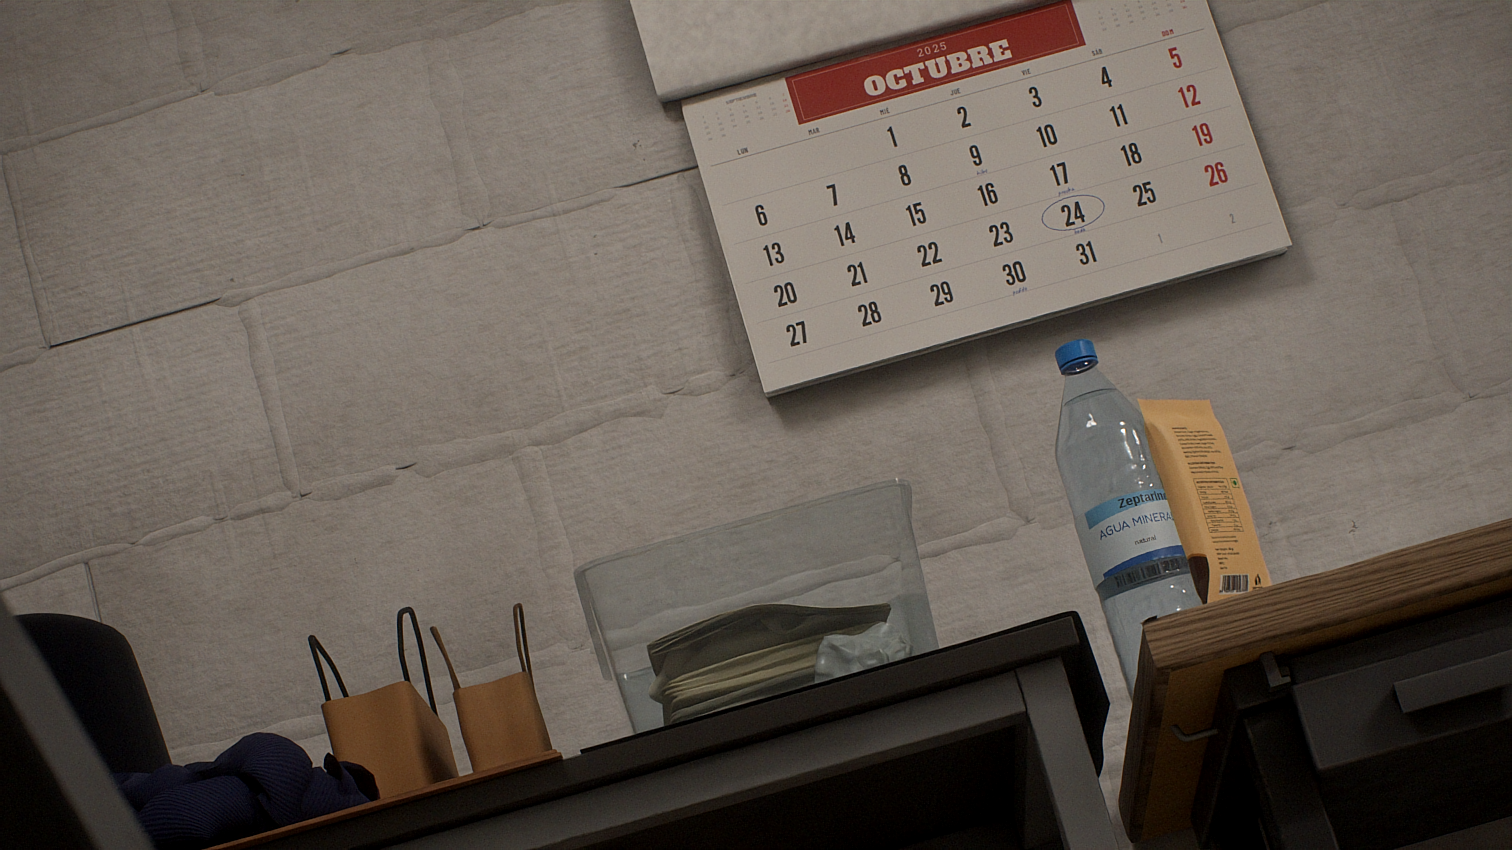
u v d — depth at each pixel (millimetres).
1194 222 3326
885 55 3406
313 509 3331
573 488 3322
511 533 3314
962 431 3315
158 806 2705
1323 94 3381
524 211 3396
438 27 3450
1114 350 3326
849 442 3318
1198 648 2638
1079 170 3352
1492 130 3362
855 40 3396
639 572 3297
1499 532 2648
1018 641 2689
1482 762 2782
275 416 3355
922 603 3273
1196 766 2967
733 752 2696
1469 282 3323
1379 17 3399
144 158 3432
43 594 3324
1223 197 3332
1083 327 3334
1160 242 3322
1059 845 3154
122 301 3395
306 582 3312
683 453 3324
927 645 3262
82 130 3444
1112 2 3406
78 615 3317
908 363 3335
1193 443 2749
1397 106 3374
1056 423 3311
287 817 2714
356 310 3379
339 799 2743
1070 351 3044
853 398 3329
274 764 2723
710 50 3398
